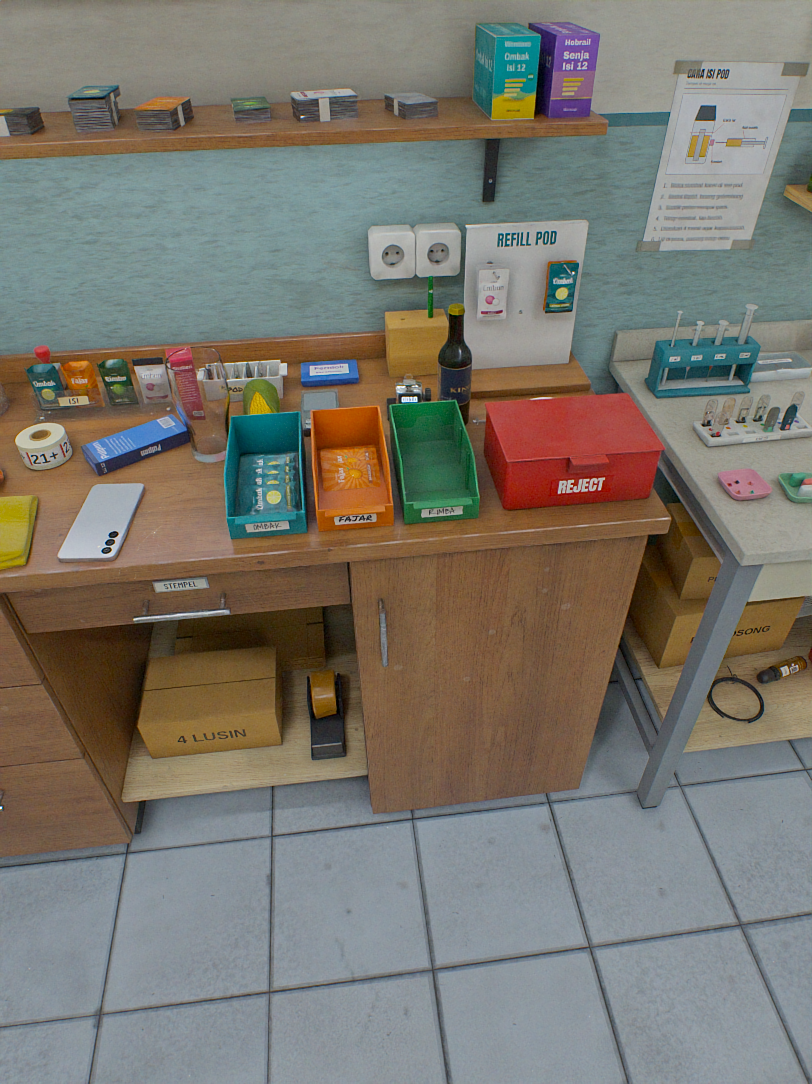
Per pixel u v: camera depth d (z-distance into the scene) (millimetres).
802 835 1527
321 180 1187
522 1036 1258
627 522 1025
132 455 1127
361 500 1058
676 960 1348
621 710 1769
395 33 1067
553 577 1096
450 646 1172
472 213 1252
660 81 1152
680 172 1248
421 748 1354
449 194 1227
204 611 1029
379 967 1343
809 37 1135
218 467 1127
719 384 1370
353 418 1125
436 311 1323
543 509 1045
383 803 1468
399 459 1011
